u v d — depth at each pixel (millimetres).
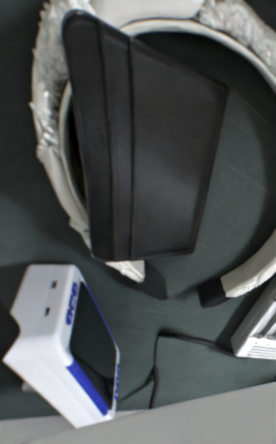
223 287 231
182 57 138
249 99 156
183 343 294
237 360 356
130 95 121
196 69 142
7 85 133
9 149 146
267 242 224
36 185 158
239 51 123
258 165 181
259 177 186
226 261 229
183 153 150
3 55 127
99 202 141
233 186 185
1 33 124
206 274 233
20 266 187
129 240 166
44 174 155
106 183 137
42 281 174
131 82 119
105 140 126
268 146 175
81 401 191
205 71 143
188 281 233
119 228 157
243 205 197
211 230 204
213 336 301
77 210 149
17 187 157
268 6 137
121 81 116
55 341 150
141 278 190
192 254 214
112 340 250
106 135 125
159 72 122
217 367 354
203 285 237
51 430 314
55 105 122
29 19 123
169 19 114
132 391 333
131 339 265
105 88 116
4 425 299
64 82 121
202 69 143
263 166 182
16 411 294
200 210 185
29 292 167
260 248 229
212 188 182
